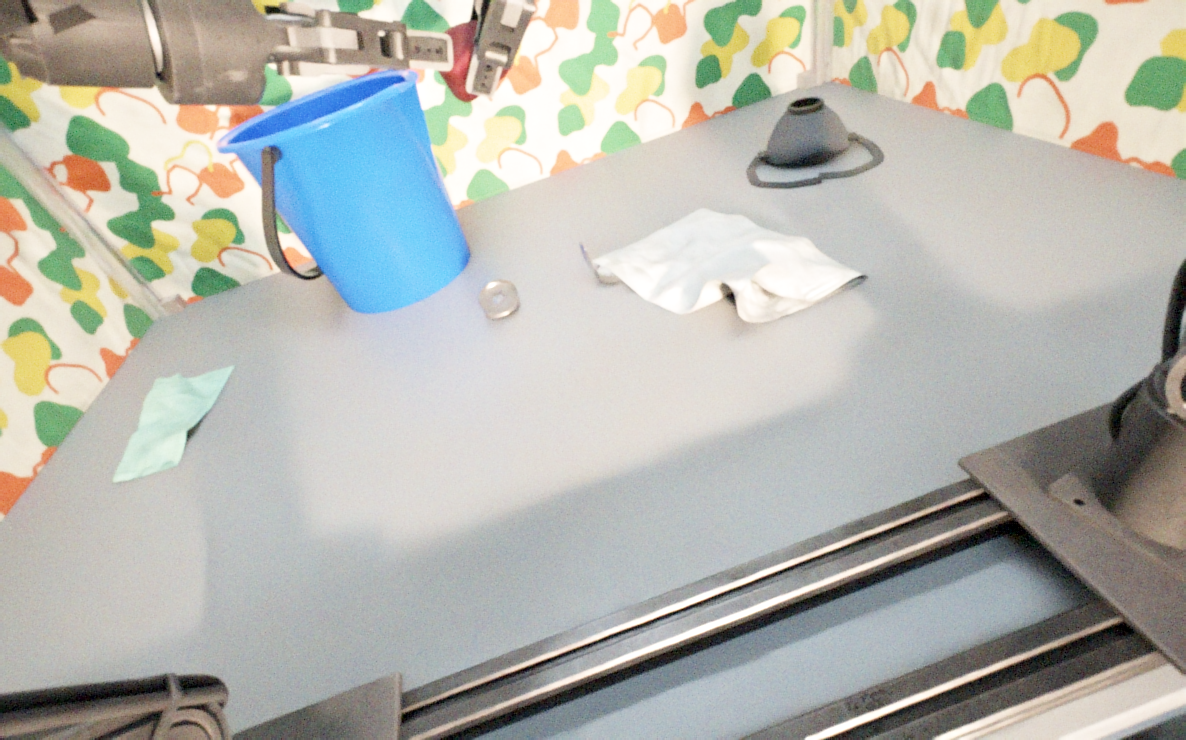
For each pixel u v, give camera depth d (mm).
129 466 648
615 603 377
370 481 533
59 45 251
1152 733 844
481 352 653
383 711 326
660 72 990
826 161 797
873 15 886
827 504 392
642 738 313
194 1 273
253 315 912
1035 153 669
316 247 732
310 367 732
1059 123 661
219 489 585
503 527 450
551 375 585
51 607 516
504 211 973
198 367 818
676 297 622
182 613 469
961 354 463
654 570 388
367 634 408
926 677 275
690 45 975
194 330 929
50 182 860
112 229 929
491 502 474
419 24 862
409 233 738
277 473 580
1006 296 501
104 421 766
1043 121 679
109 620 484
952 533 325
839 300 556
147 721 202
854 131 849
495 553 433
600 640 336
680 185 865
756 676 321
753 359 524
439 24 868
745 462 437
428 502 493
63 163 858
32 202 845
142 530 566
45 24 245
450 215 800
